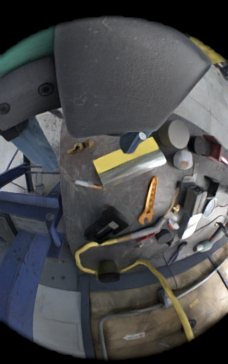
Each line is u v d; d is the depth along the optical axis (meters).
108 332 0.134
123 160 0.206
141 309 0.256
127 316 0.224
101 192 0.245
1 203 0.255
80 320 0.194
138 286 0.383
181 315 0.072
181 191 0.272
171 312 0.196
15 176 0.793
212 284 0.248
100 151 0.207
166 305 0.232
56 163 0.085
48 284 0.340
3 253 0.370
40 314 0.149
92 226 0.233
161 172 0.240
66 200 0.244
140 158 0.201
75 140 0.192
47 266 0.444
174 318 0.151
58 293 0.311
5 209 0.238
